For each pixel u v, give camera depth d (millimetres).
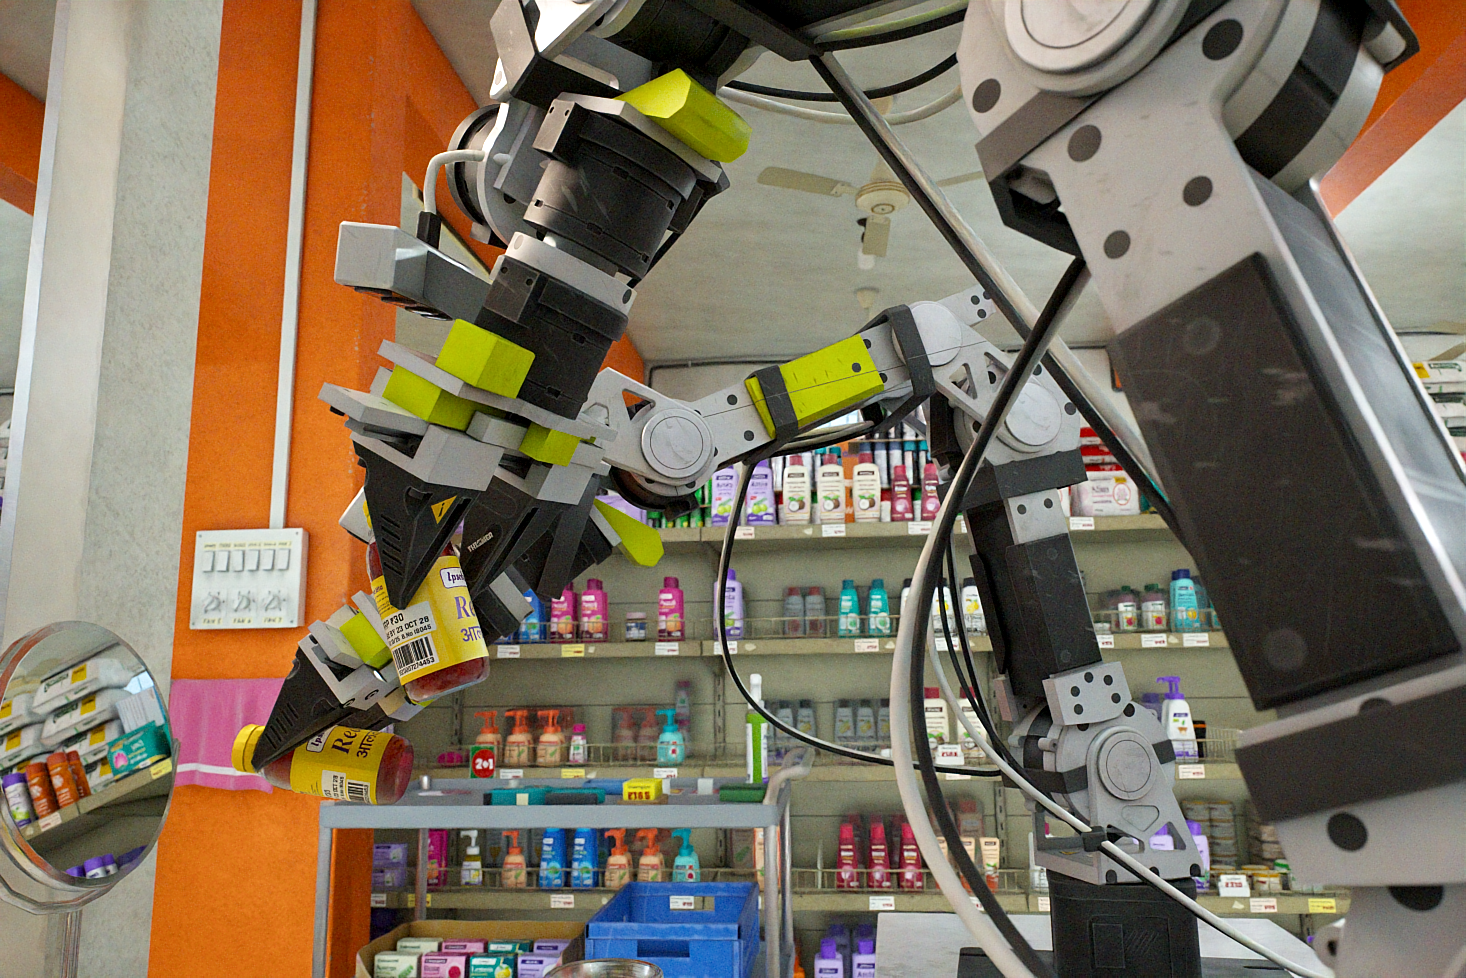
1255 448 207
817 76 3949
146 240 890
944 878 267
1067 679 659
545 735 3072
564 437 454
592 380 460
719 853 3326
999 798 3272
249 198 2619
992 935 251
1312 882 190
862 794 3326
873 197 3955
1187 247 227
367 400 377
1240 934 598
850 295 6273
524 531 493
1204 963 707
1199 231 226
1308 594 197
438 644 446
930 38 3721
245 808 2355
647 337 7004
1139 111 239
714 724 3408
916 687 298
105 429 833
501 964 2122
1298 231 237
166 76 924
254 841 2341
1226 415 212
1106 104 245
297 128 2622
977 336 685
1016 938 245
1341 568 193
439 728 3494
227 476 2497
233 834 2348
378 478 412
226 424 2520
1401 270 6003
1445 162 4707
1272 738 196
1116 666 669
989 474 681
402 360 400
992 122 269
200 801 2368
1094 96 247
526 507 481
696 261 5716
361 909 2435
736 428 638
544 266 432
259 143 2643
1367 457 197
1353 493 193
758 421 642
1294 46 230
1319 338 205
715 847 3342
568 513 593
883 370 670
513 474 485
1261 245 215
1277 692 199
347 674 539
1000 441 684
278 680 2326
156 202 905
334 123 2632
